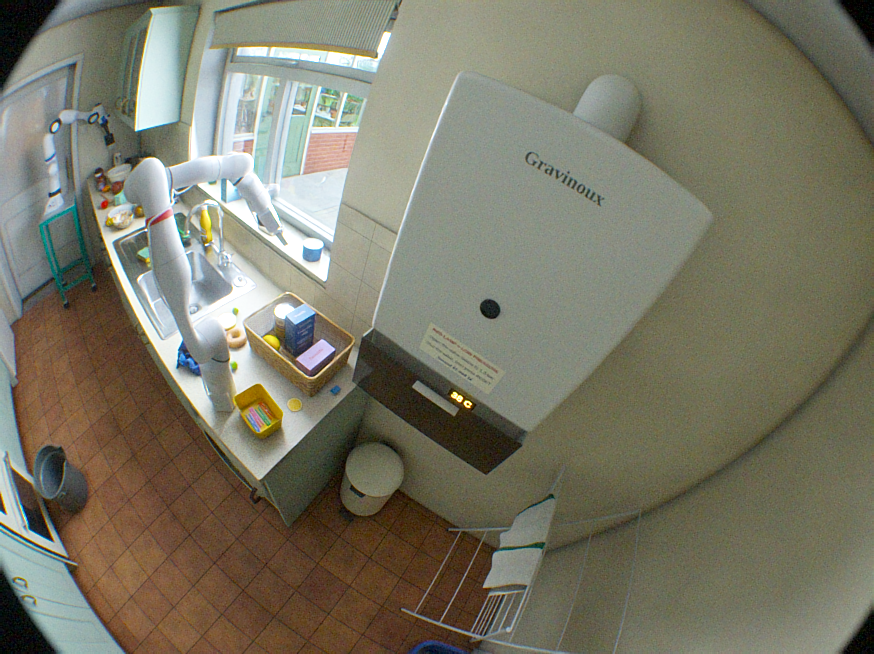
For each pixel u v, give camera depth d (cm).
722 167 41.7
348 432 134.9
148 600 57.9
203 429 101.4
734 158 39.1
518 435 62.9
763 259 44.4
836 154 20.5
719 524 57.3
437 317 54.8
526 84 52.6
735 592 34.7
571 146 32.5
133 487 94.7
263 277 124.9
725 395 62.1
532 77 51.2
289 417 87.9
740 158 38.3
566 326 44.7
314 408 93.8
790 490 38.7
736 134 36.3
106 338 135.7
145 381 138.1
